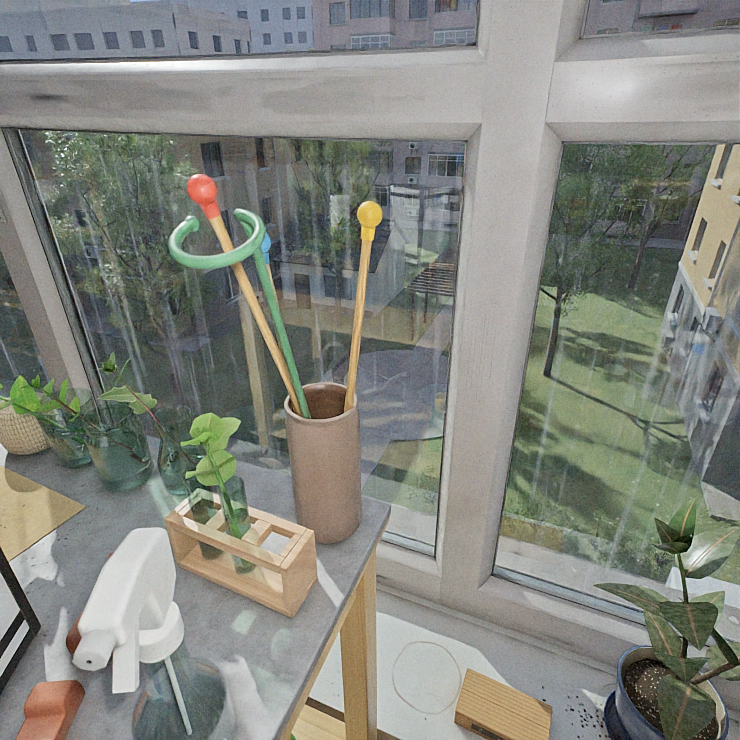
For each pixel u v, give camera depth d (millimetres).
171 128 864
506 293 750
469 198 719
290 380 481
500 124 652
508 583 1058
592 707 949
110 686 433
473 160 693
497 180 683
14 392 617
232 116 791
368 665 722
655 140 621
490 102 645
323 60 716
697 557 716
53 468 687
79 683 419
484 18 620
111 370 551
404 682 988
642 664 896
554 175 679
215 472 457
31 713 395
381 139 746
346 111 720
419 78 665
